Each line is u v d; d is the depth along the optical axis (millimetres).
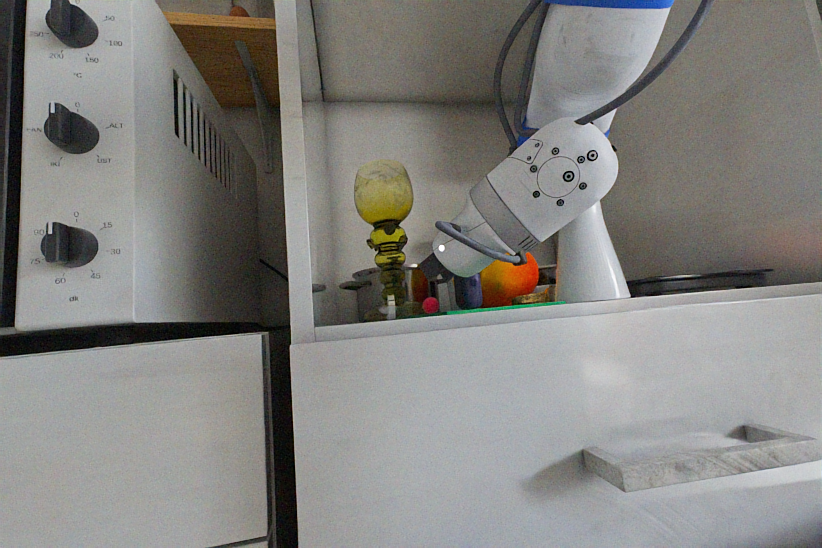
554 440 274
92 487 250
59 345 736
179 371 268
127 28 335
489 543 257
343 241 830
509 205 283
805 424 310
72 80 322
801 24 411
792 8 418
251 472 266
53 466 249
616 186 692
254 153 849
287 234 284
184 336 773
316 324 299
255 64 724
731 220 494
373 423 256
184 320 393
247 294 644
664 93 580
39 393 253
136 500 253
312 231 321
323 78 785
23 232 300
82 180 312
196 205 446
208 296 464
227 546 261
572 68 246
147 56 358
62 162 311
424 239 861
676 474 243
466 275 335
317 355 256
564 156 262
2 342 484
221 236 529
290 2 311
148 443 259
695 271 548
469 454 263
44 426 251
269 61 719
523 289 525
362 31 668
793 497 299
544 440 273
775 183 444
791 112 426
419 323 291
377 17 640
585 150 258
